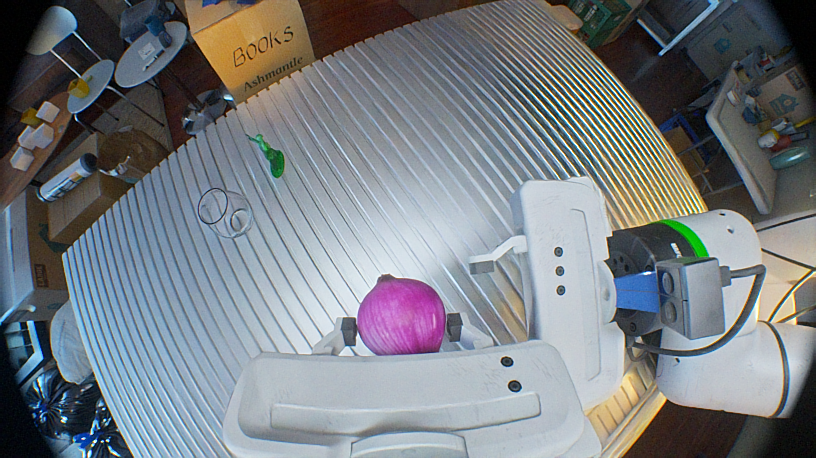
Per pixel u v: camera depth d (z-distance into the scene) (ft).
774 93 2.950
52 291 2.451
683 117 4.941
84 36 3.094
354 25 5.375
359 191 1.683
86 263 1.341
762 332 0.456
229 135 1.700
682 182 2.030
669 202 1.941
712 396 0.495
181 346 1.331
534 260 0.624
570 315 0.589
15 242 2.212
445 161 1.782
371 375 0.447
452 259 1.635
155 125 4.334
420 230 1.659
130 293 1.354
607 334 0.560
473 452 0.306
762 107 3.237
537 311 0.608
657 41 6.510
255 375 0.417
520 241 0.656
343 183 1.727
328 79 1.872
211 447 1.194
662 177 1.999
